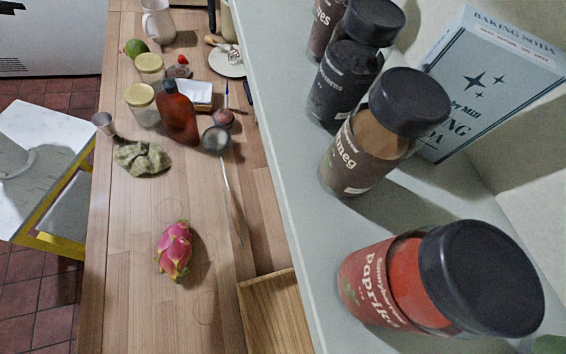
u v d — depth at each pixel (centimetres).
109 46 83.5
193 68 85.6
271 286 57.4
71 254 94.8
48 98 170.3
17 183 75.3
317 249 17.7
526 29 19.4
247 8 29.6
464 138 20.0
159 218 60.7
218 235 61.3
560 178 18.6
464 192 22.5
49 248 83.3
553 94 18.4
